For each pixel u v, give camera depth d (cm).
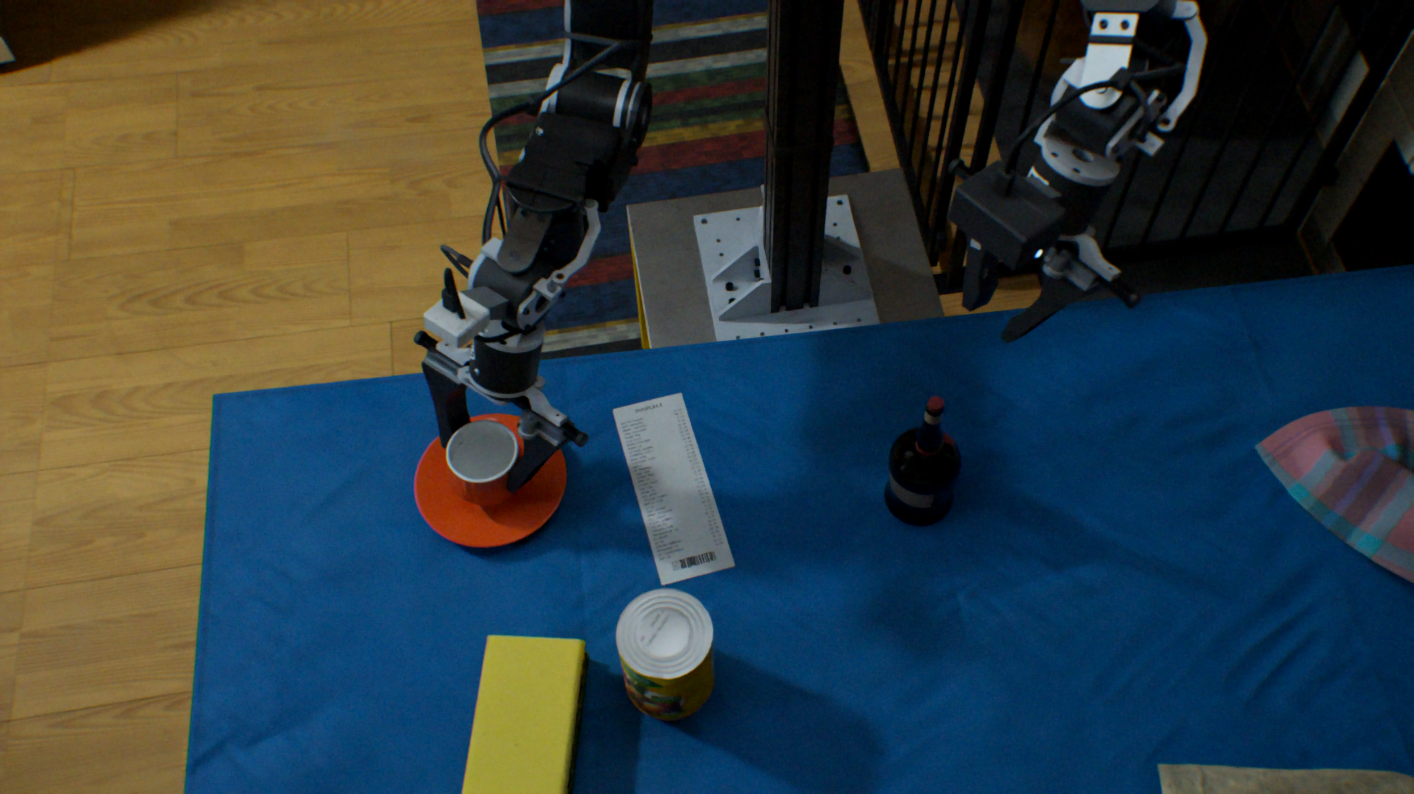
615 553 130.6
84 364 234.8
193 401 231.3
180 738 204.8
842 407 138.0
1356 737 122.3
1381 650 126.0
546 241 121.0
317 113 260.3
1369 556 129.6
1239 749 121.8
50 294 241.4
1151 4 100.0
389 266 244.0
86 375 233.8
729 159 254.4
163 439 228.0
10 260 244.7
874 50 259.2
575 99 127.7
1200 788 116.9
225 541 131.6
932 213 248.9
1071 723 122.8
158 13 271.7
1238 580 129.1
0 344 236.7
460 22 271.0
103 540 219.7
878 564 130.0
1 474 225.3
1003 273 239.9
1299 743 122.0
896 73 247.3
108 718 206.4
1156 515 132.2
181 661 210.3
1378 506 131.2
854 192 191.3
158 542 219.4
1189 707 123.5
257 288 241.9
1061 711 123.3
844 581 129.2
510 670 121.0
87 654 211.0
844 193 191.2
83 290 241.7
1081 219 106.7
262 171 253.9
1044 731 122.5
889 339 141.8
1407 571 127.9
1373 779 117.4
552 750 117.6
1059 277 108.3
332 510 133.0
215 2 273.1
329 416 137.9
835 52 142.9
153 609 214.2
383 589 129.1
